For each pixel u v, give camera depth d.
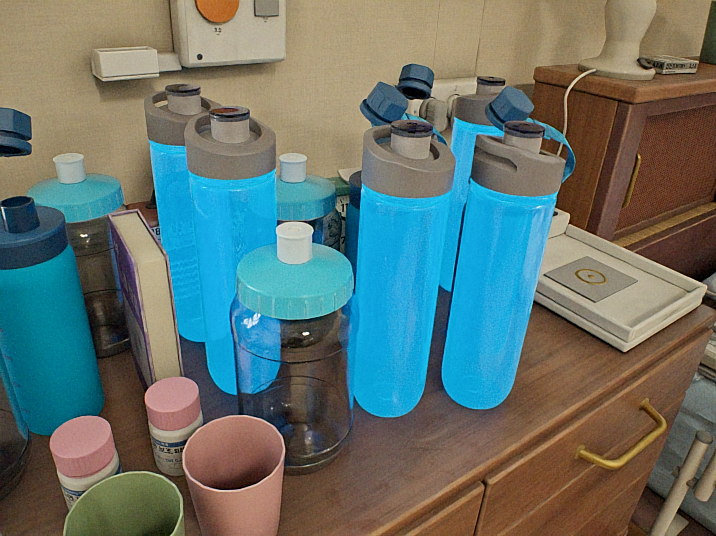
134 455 0.462
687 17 1.234
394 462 0.470
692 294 0.677
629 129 0.812
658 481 0.999
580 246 0.820
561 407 0.538
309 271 0.387
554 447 0.528
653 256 1.063
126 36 0.588
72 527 0.321
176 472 0.443
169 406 0.417
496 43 0.915
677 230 1.093
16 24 0.525
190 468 0.377
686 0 1.203
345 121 0.803
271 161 0.438
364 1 0.739
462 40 0.869
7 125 0.366
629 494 0.795
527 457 0.501
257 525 0.369
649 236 1.062
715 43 1.062
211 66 0.656
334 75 0.760
